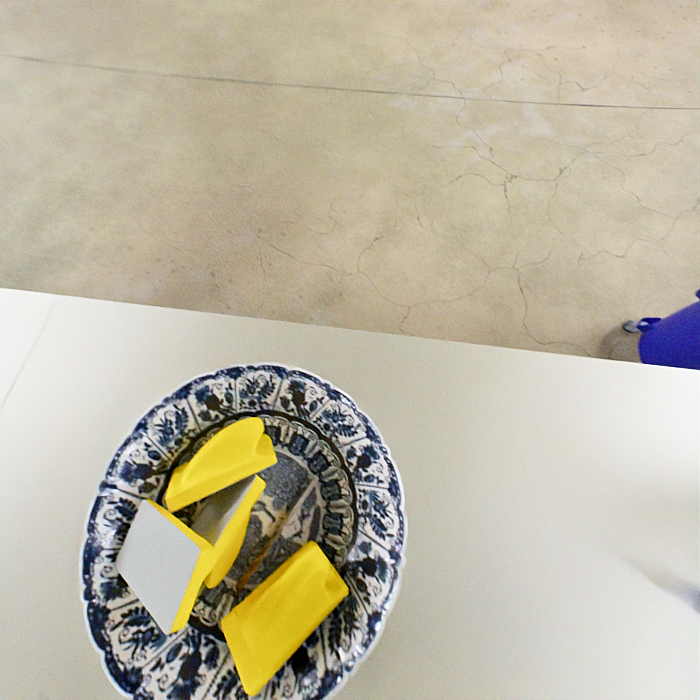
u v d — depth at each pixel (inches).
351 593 15.27
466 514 17.90
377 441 16.60
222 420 18.64
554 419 19.62
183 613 12.60
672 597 16.57
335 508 17.49
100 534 15.45
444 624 16.21
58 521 18.06
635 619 16.26
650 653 15.84
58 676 15.82
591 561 17.08
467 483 18.44
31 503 18.40
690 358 44.89
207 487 15.53
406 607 16.47
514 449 19.05
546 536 17.48
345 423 17.58
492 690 15.38
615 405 19.87
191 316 22.34
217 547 14.88
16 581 17.15
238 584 16.19
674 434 19.25
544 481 18.43
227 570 16.03
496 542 17.41
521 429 19.44
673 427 19.39
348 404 17.28
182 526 14.26
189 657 14.49
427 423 19.64
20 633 16.41
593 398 20.03
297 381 18.01
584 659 15.75
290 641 13.88
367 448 16.98
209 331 21.93
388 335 21.66
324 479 18.07
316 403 18.08
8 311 22.66
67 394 20.55
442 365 20.90
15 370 21.15
